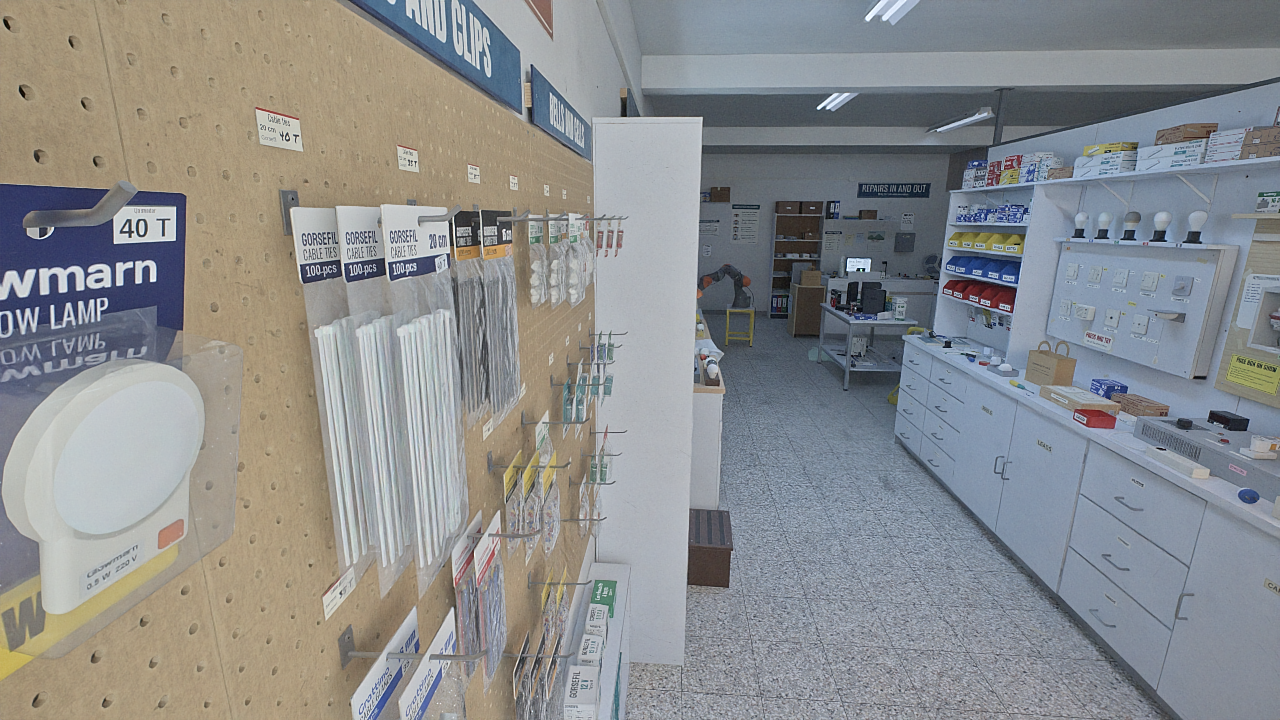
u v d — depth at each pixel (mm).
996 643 2432
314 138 414
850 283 6719
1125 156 2616
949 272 4158
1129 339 2712
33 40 233
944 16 3242
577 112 1484
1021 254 3295
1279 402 2081
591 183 1740
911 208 10106
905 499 3684
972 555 3072
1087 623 2437
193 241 313
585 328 1694
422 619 618
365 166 483
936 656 2357
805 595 2733
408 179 560
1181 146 2315
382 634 532
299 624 411
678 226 1897
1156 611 2080
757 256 10496
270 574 380
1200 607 1902
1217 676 1838
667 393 2035
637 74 3746
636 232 1911
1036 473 2774
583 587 1933
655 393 2038
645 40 3724
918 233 10195
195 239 314
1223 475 1956
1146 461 2118
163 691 301
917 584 2823
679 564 2191
